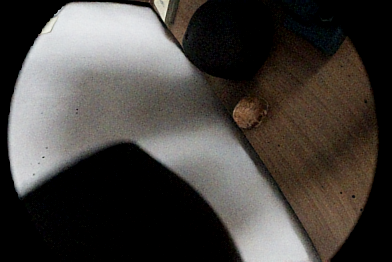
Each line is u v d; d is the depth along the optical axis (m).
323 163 0.149
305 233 0.191
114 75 0.282
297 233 0.188
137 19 0.506
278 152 0.196
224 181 0.209
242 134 0.278
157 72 0.326
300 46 0.152
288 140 0.182
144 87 0.283
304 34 0.129
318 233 0.155
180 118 0.259
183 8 0.360
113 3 0.579
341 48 0.118
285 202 0.214
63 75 0.246
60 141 0.177
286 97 0.177
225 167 0.223
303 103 0.160
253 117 0.184
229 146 0.251
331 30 0.107
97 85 0.254
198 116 0.275
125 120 0.225
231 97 0.259
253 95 0.198
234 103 0.255
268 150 0.209
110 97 0.245
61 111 0.203
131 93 0.264
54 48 0.288
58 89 0.225
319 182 0.154
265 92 0.201
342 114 0.128
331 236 0.141
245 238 0.169
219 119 0.286
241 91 0.238
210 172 0.211
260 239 0.172
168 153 0.211
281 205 0.209
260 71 0.203
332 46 0.113
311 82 0.149
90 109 0.220
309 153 0.161
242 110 0.195
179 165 0.205
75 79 0.248
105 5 0.541
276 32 0.173
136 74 0.301
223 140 0.256
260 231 0.179
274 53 0.181
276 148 0.198
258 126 0.219
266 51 0.184
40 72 0.236
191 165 0.210
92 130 0.200
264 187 0.220
